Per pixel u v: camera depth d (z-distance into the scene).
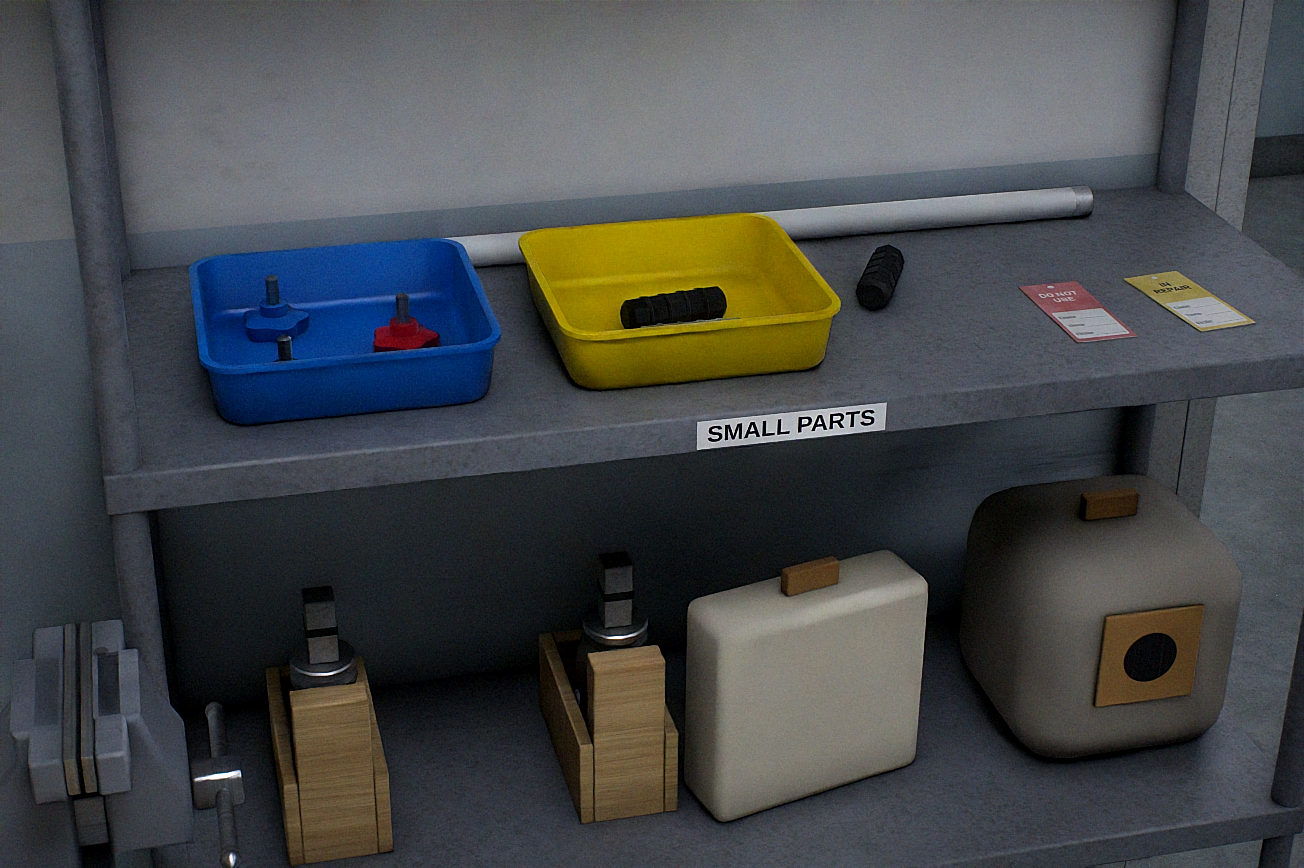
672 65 1.732
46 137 1.635
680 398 1.493
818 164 1.803
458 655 1.937
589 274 1.664
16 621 1.814
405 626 1.910
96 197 1.299
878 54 1.771
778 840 1.733
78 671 1.239
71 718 1.178
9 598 1.802
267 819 1.752
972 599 1.877
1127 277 1.699
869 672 1.748
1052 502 1.838
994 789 1.797
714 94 1.752
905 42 1.773
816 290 1.558
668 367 1.501
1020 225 1.800
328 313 1.611
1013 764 1.830
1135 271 1.710
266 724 1.874
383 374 1.448
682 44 1.726
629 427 1.459
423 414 1.467
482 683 1.935
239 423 1.446
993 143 1.835
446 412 1.470
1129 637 1.750
